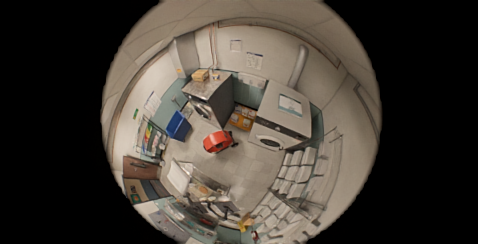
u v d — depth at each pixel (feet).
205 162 6.075
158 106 4.630
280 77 4.428
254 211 2.662
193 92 4.229
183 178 2.590
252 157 6.483
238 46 3.602
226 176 5.549
